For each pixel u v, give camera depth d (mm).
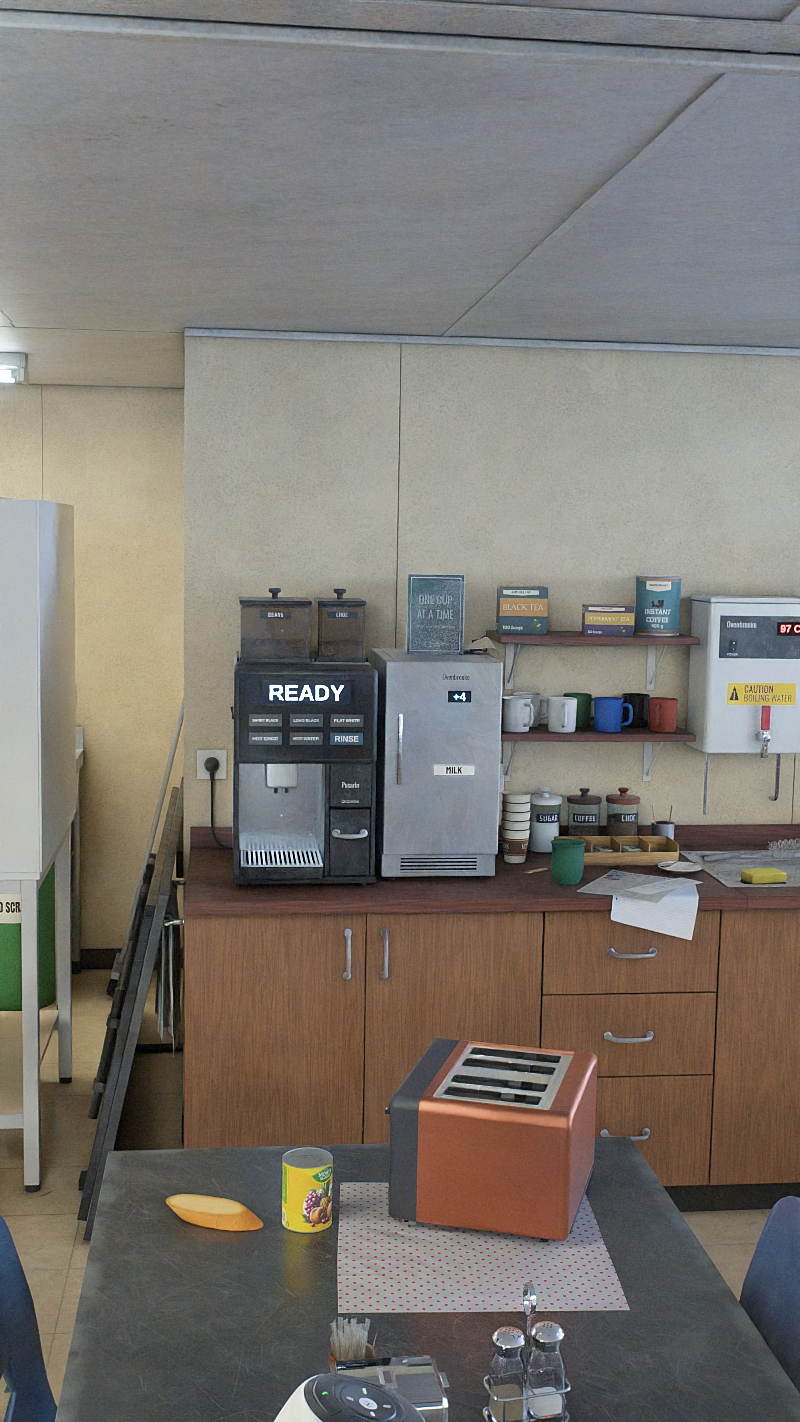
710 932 3878
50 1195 4063
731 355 4345
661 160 2223
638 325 3952
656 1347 1961
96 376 5527
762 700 4275
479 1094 2310
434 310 3750
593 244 2870
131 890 6137
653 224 2677
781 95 1888
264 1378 1872
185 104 1974
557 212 2590
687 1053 3909
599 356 4302
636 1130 3917
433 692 3858
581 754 4430
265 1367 1897
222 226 2762
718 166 2253
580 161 2236
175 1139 4452
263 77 1851
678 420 4349
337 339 4193
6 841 3948
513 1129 2217
